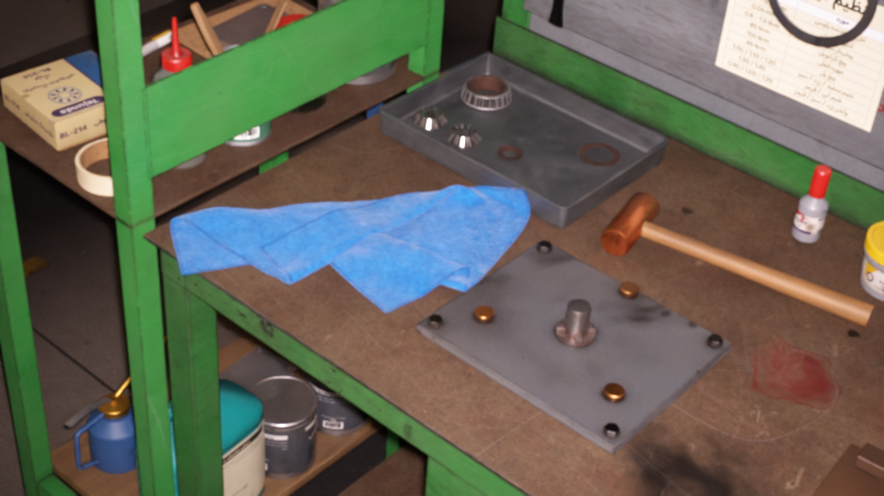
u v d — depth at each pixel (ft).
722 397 4.624
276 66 5.405
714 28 5.464
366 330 4.778
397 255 5.066
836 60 5.156
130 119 4.923
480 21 12.878
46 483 6.970
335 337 4.737
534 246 5.171
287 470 6.983
